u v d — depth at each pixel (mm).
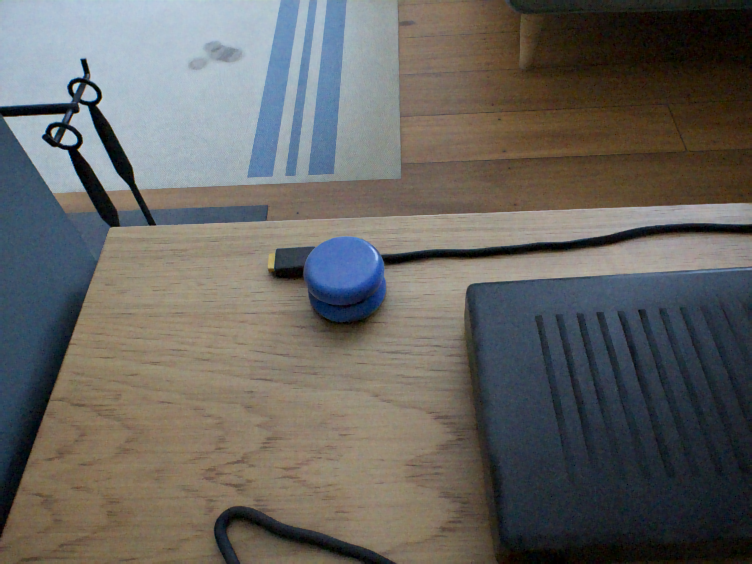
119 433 401
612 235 465
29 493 381
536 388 353
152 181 1271
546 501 316
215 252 487
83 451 396
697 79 1360
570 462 326
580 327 374
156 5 1681
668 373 353
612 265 455
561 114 1321
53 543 363
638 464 324
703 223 466
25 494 381
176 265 482
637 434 333
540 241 473
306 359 425
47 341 475
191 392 416
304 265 432
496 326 379
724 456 323
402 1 1625
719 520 305
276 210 1208
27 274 453
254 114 1378
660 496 313
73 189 1277
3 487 420
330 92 1407
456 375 410
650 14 1518
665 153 1232
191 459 388
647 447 329
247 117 1373
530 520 311
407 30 1544
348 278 417
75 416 411
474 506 360
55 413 413
